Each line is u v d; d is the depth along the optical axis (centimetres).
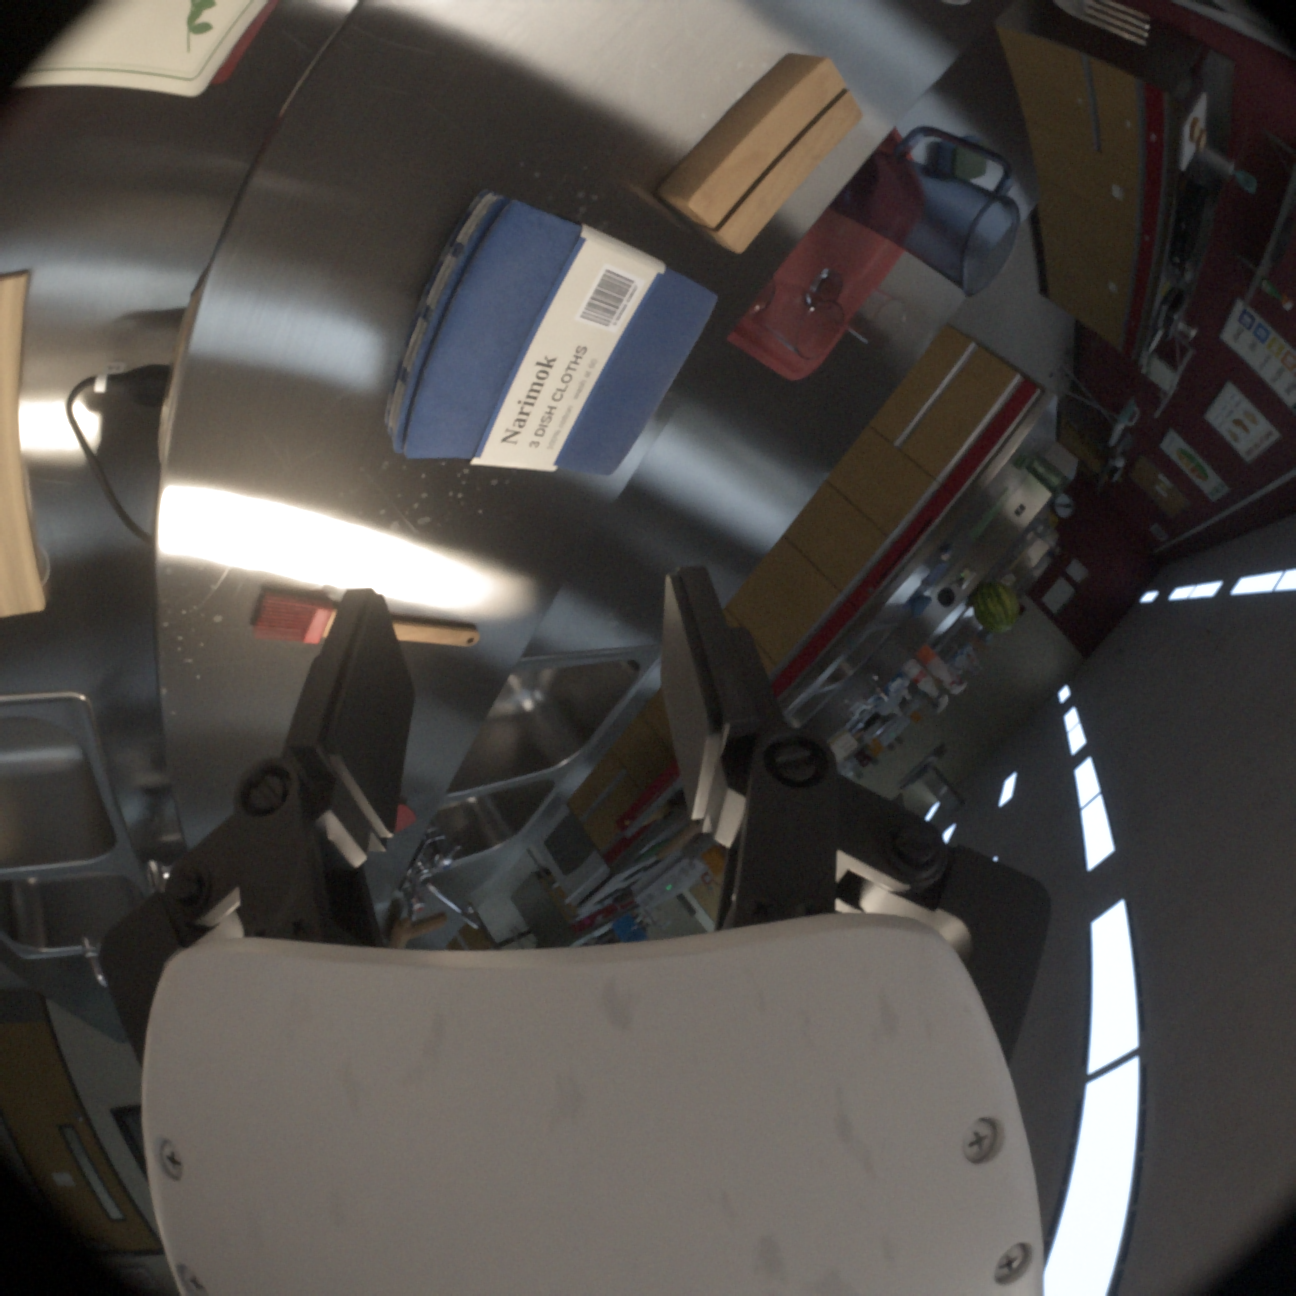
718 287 35.5
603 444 35.3
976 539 241.4
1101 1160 59.8
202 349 17.6
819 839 6.7
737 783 7.9
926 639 260.1
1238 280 136.8
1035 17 69.4
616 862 309.5
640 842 297.4
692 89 21.2
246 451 23.4
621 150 23.1
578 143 21.5
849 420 90.4
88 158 8.3
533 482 40.1
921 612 240.3
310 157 14.2
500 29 13.6
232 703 34.2
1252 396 203.9
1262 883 92.0
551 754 126.4
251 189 13.5
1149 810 222.8
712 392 65.8
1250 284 129.2
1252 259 112.8
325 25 13.0
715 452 75.6
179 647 27.6
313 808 6.8
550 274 23.8
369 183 17.3
